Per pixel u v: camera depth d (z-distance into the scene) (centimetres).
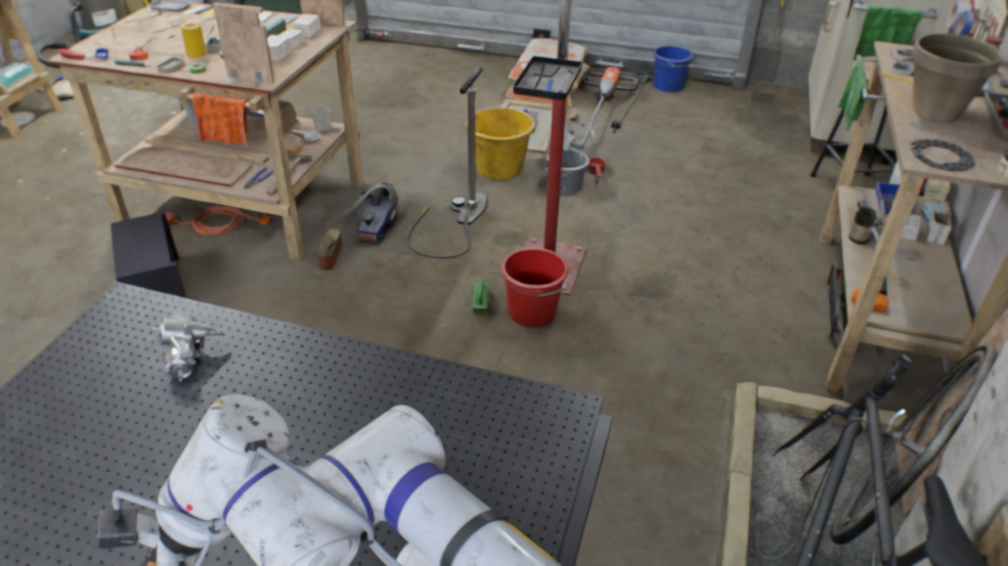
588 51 478.9
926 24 352.8
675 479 246.1
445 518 84.5
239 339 188.6
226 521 87.3
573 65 272.7
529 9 485.8
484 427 167.2
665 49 467.8
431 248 342.2
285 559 82.4
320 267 330.5
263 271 329.3
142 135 423.7
